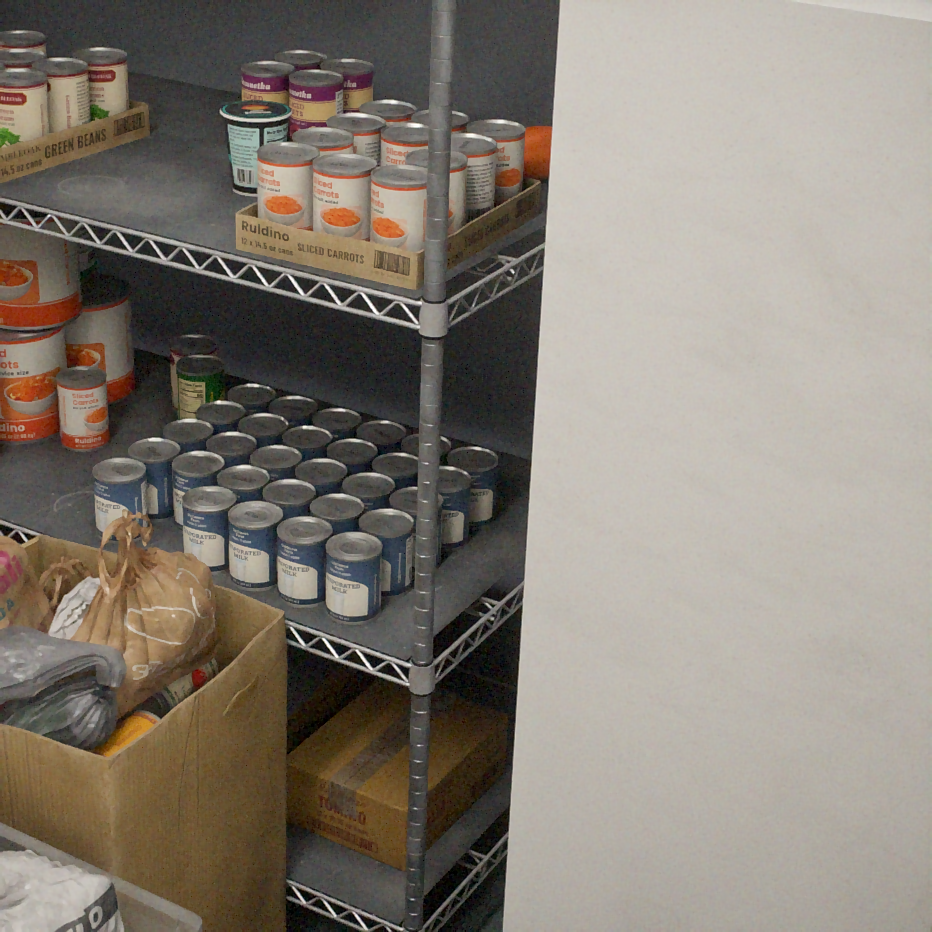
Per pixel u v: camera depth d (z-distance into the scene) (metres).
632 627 1.692
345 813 2.576
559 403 1.638
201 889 2.271
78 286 2.767
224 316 3.038
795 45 1.400
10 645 2.118
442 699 2.761
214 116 2.690
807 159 1.431
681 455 1.593
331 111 2.474
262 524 2.372
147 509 2.524
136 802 2.079
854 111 1.396
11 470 2.695
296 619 2.346
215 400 2.798
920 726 1.574
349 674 2.865
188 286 3.053
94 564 2.448
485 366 2.805
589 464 1.647
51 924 1.860
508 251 2.704
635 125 1.495
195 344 2.875
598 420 1.624
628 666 1.712
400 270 2.074
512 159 2.253
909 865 1.635
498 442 2.847
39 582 2.340
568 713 1.771
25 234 2.658
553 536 1.699
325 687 2.797
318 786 2.584
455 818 2.660
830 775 1.642
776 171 1.448
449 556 2.512
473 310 2.110
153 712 2.283
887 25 1.358
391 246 2.073
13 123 2.394
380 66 2.695
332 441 2.648
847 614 1.569
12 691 2.101
